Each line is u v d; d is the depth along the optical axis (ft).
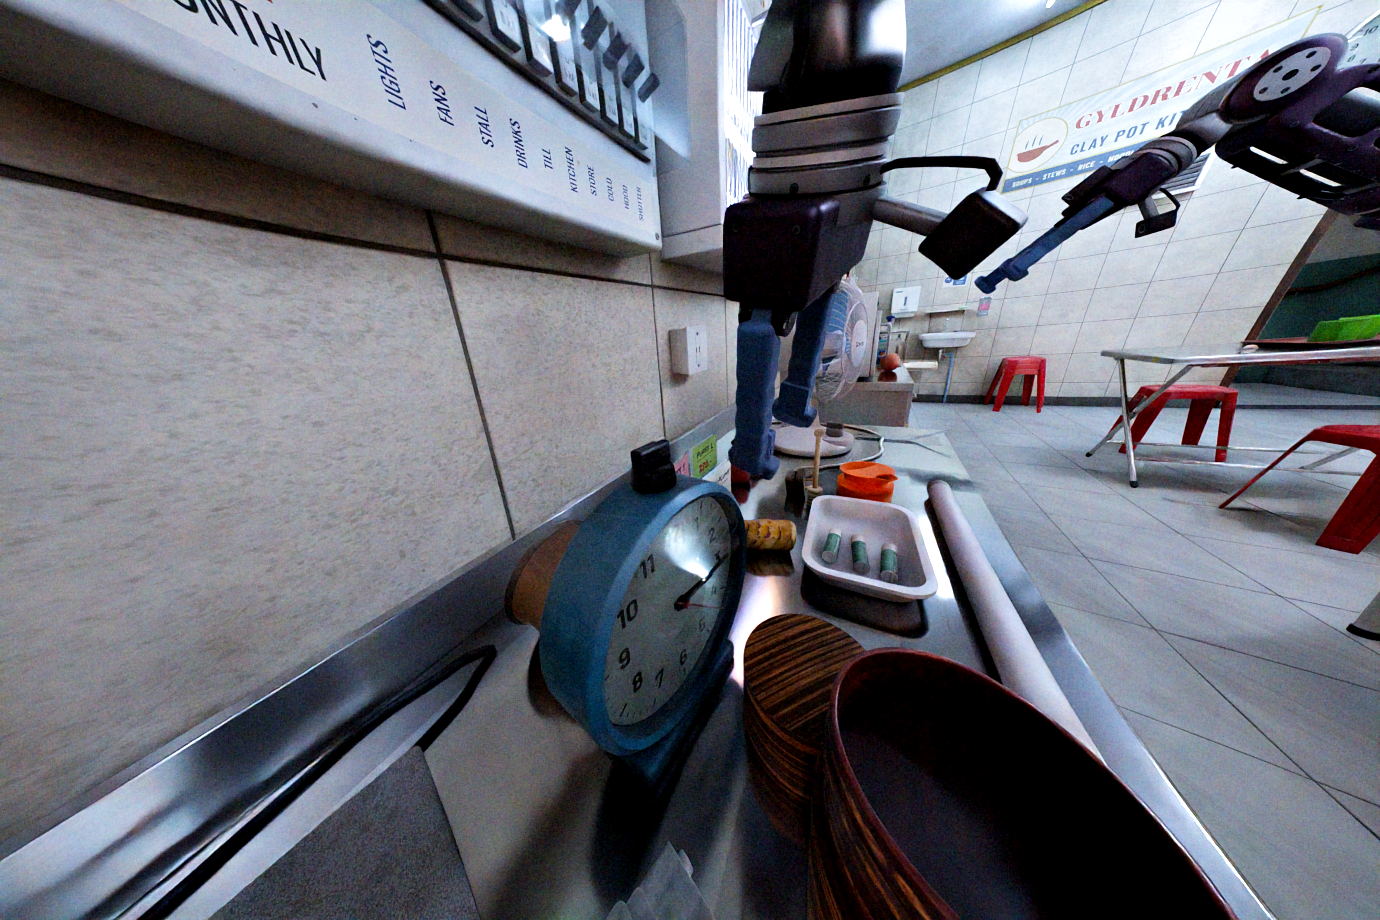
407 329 0.827
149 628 0.592
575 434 1.332
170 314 0.574
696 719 0.727
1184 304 10.581
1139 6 9.736
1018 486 7.066
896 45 0.468
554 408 1.230
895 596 0.954
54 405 0.518
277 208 0.650
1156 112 9.956
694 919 0.388
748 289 0.570
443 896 0.476
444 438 0.921
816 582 1.078
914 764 0.386
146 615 0.588
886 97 0.443
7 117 0.496
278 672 0.710
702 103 1.417
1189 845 0.567
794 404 0.955
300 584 0.718
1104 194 1.731
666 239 1.666
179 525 0.598
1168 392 7.771
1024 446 9.030
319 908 0.486
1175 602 4.307
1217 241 10.095
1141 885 0.315
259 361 0.645
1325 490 6.508
